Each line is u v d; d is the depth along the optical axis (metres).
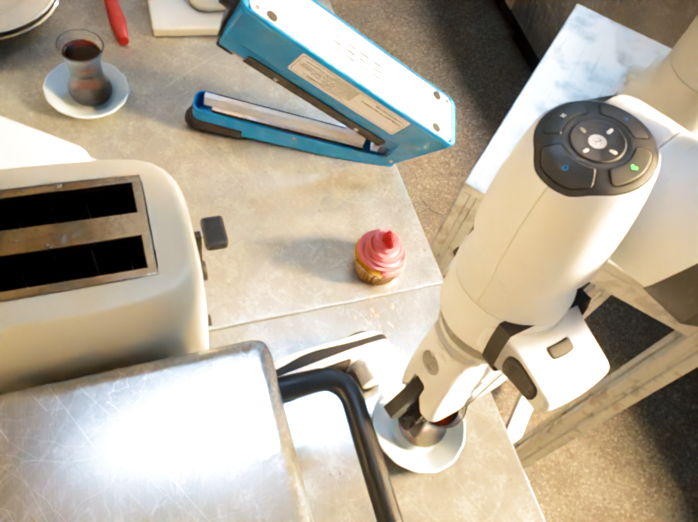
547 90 0.991
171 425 0.527
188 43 0.944
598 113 0.384
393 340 0.756
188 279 0.548
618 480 1.669
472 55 2.407
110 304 0.519
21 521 0.478
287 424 0.549
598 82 1.017
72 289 0.521
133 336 0.555
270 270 0.777
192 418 0.532
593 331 1.882
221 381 0.551
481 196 0.874
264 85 0.928
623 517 1.624
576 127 0.378
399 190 0.871
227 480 0.512
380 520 0.533
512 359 0.456
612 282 0.866
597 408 1.087
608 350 1.858
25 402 0.519
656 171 0.369
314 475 0.664
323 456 0.675
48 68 0.877
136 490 0.499
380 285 0.790
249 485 0.513
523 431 1.544
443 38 2.429
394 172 0.886
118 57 0.908
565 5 2.128
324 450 0.678
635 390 1.003
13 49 0.883
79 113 0.834
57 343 0.527
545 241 0.385
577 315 0.477
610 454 1.700
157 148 0.841
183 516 0.495
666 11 1.768
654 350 0.952
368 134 0.832
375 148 0.880
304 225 0.818
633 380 0.985
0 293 0.509
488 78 2.358
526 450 1.317
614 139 0.375
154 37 0.939
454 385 0.523
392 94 0.771
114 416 0.523
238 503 0.505
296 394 0.574
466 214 0.925
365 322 0.762
